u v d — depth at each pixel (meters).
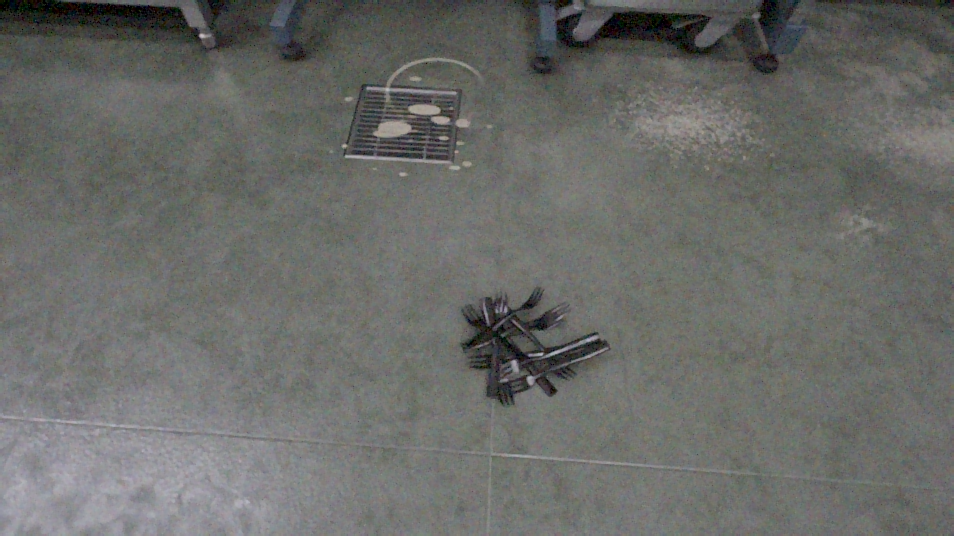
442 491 0.615
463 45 1.079
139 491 0.612
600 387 0.686
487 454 0.639
